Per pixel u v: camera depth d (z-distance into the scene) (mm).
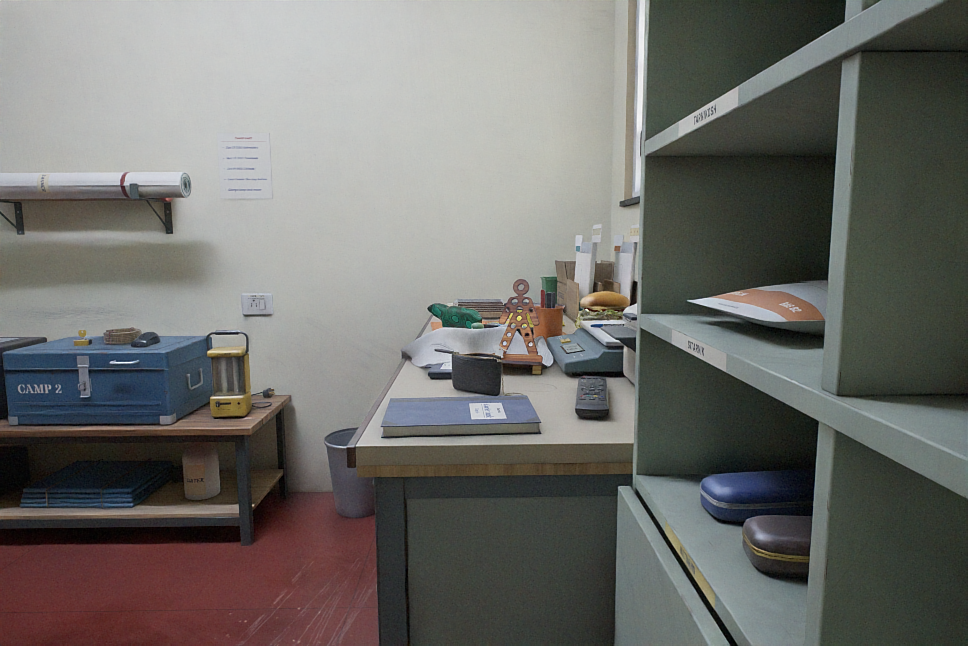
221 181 2511
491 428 817
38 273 2547
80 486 2265
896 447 273
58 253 2538
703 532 583
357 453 776
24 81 2449
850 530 336
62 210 2516
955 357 325
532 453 781
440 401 925
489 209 2554
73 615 1803
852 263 317
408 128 2505
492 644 841
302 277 2573
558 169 2539
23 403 2153
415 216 2551
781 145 609
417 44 2464
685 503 648
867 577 340
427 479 807
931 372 325
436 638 838
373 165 2521
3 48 2431
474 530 819
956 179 313
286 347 2609
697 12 664
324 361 2620
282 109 2485
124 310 2574
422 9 2447
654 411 720
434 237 2563
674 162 684
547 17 2462
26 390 2149
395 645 832
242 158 2501
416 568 824
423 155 2520
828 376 333
